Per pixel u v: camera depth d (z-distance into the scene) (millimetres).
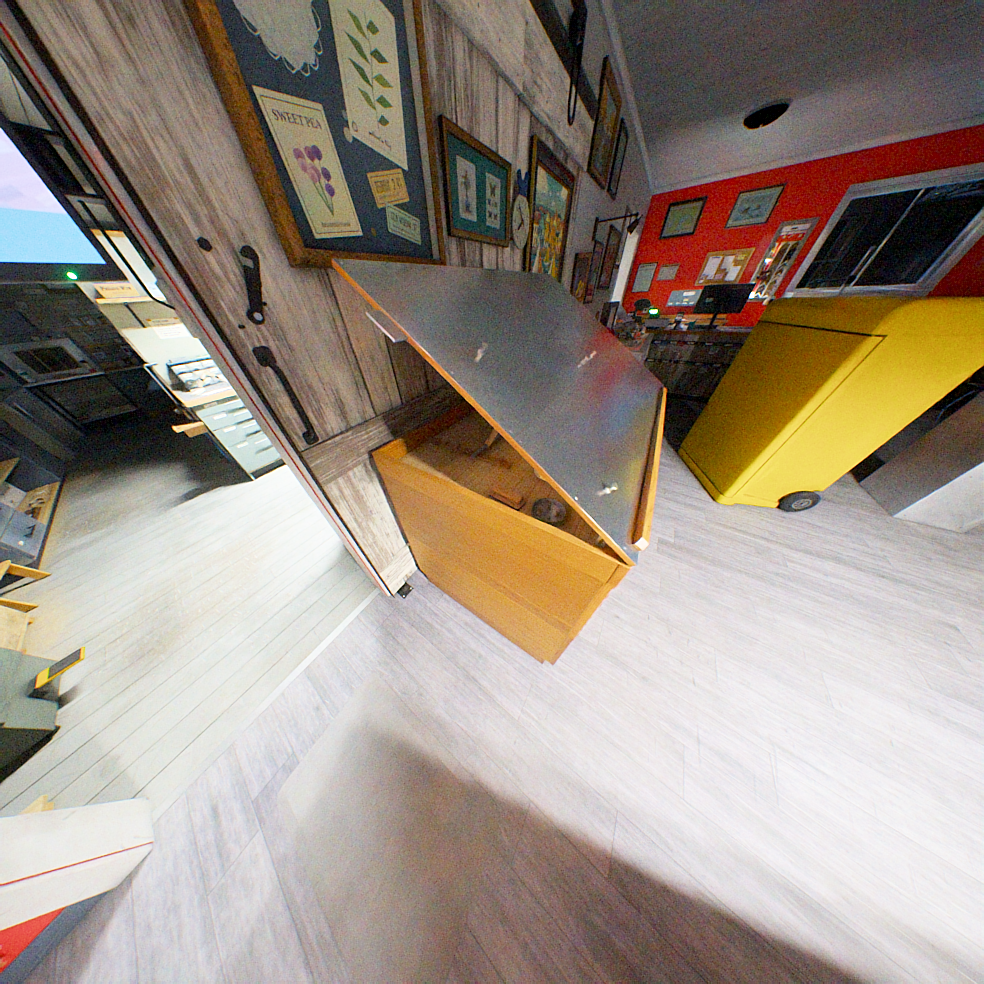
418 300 492
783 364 1412
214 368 2264
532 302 822
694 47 1500
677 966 560
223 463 2796
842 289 3058
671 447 2462
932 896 597
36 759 907
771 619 1157
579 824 737
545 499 663
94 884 633
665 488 1972
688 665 1040
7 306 3305
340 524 945
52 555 1785
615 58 1465
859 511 1645
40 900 550
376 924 622
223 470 2664
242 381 568
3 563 1458
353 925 622
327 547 1701
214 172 419
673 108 2029
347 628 1259
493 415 425
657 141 2489
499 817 758
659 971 557
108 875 655
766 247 3388
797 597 1228
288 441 681
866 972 535
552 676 1047
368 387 821
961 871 620
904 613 1128
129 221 393
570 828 732
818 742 831
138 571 1622
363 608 1337
